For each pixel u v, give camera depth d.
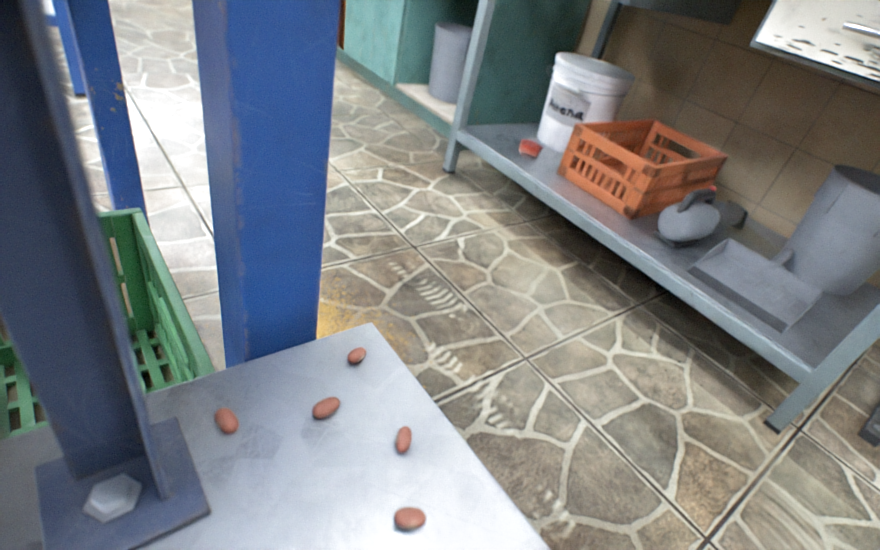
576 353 1.099
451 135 1.646
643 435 0.949
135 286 0.643
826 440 1.057
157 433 0.214
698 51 1.630
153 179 1.273
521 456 0.847
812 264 1.242
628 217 1.337
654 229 1.324
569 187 1.425
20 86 0.112
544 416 0.931
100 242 0.119
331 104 0.238
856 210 1.139
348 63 2.474
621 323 1.232
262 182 0.240
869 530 0.890
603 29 1.787
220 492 0.205
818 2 0.824
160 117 1.565
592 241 1.555
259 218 0.252
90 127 1.415
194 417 0.229
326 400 0.245
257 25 0.198
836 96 1.375
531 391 0.975
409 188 1.562
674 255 1.225
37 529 0.180
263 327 0.299
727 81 1.582
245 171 0.232
